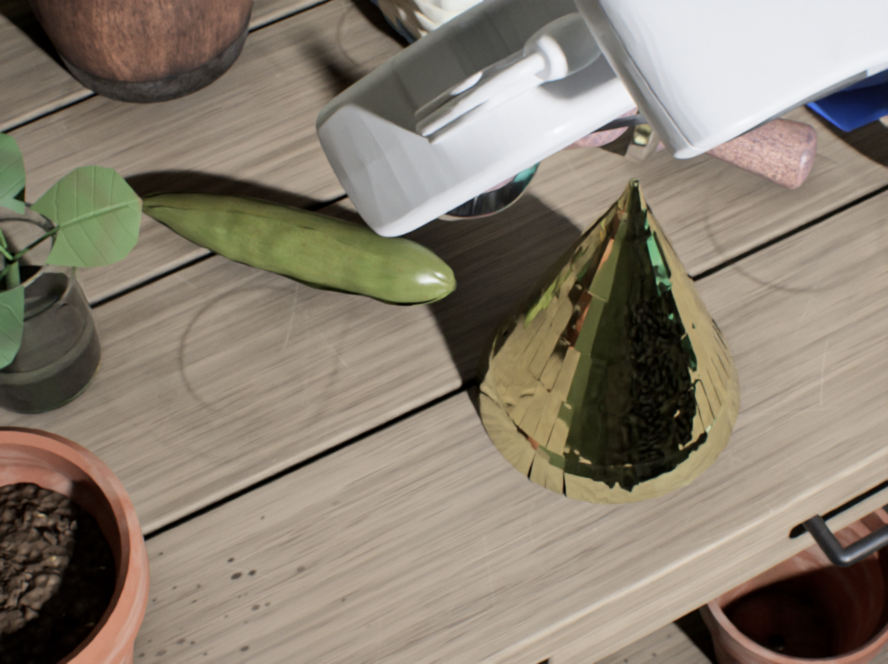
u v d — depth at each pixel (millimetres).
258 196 911
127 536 667
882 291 873
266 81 958
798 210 903
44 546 689
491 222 900
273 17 987
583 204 906
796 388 841
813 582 1445
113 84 931
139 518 804
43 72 964
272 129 938
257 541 797
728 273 880
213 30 909
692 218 901
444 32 365
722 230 896
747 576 938
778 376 845
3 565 682
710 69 323
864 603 1383
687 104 324
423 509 805
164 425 833
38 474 709
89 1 872
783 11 326
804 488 809
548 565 788
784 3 326
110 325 866
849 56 329
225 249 868
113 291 879
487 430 828
